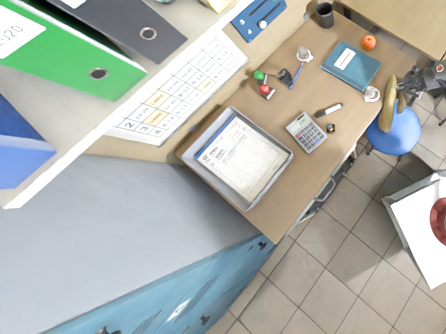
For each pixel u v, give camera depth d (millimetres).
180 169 952
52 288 346
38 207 436
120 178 660
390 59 1063
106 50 349
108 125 397
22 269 342
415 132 1252
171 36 409
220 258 671
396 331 1340
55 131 381
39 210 433
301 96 1003
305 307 1373
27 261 354
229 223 840
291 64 1051
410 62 1059
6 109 376
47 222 424
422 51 1081
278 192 879
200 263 585
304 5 1057
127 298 404
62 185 513
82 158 628
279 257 1453
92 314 353
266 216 853
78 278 380
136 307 435
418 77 837
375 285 1410
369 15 1140
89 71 343
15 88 404
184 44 435
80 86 345
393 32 1109
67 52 312
